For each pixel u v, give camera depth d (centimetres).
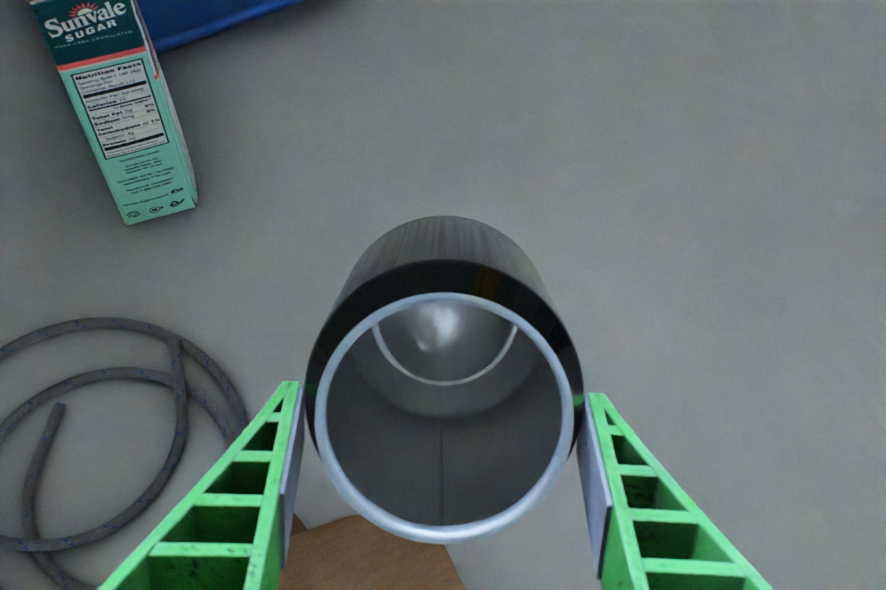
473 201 60.7
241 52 64.6
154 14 65.2
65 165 60.9
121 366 55.8
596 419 26.0
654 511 23.2
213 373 55.2
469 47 65.4
